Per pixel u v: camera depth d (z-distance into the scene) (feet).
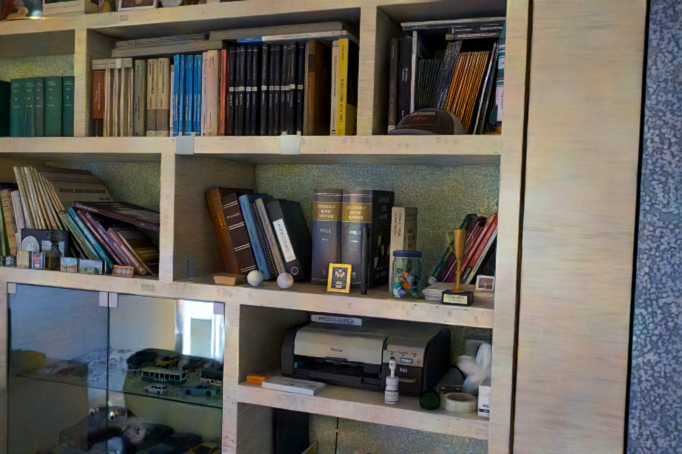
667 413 3.312
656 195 3.298
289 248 6.023
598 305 3.415
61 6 6.923
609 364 3.406
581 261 3.437
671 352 3.296
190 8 6.340
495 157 5.141
